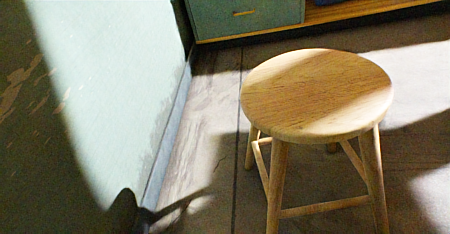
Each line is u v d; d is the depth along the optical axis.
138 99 0.910
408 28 1.376
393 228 0.749
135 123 0.878
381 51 1.297
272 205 0.635
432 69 1.140
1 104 0.464
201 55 1.670
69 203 0.587
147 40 1.016
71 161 0.599
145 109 0.953
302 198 0.857
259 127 0.519
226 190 0.937
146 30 1.015
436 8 1.399
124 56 0.846
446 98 1.021
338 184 0.866
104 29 0.758
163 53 1.159
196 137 1.159
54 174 0.554
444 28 1.312
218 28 1.506
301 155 0.973
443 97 1.027
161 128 1.075
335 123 0.468
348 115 0.475
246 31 1.502
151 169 0.964
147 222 0.887
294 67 0.613
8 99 0.476
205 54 1.668
